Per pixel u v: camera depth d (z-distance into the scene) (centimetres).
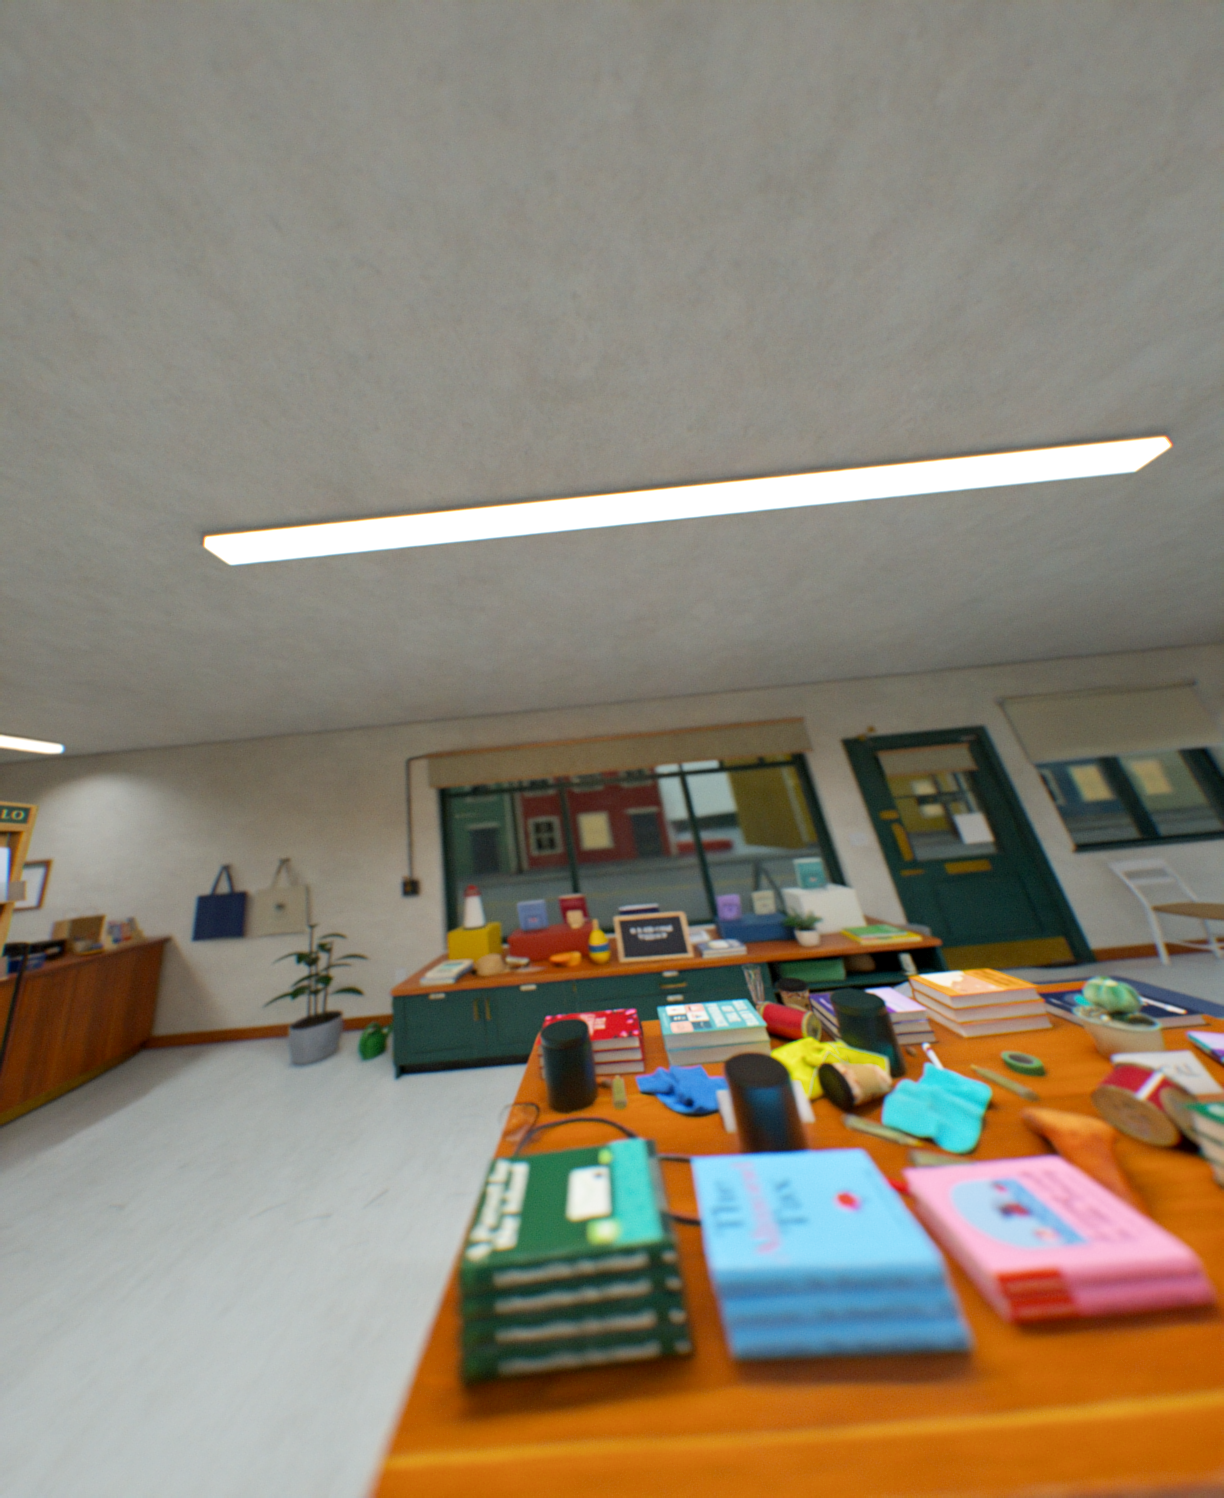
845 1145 68.6
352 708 295.1
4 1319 110.9
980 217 76.3
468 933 256.1
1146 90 64.1
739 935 244.7
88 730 288.6
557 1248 46.3
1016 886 286.8
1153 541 184.6
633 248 76.0
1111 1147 57.2
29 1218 144.2
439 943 289.5
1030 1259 45.5
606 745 323.4
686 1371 42.1
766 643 252.8
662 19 54.8
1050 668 332.1
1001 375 105.3
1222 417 124.0
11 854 107.5
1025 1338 42.1
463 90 58.5
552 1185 54.7
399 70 56.6
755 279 82.0
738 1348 42.5
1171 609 260.1
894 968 229.5
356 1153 160.5
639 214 71.9
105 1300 113.4
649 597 190.5
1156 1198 55.0
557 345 89.8
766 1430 37.5
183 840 317.9
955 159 69.1
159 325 80.3
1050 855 291.1
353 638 201.4
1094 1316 43.3
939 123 65.3
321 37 53.8
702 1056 97.1
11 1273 124.1
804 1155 58.6
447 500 127.0
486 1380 42.8
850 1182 53.7
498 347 89.2
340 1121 181.1
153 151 61.0
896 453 125.6
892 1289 43.2
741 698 334.7
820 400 107.3
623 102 60.7
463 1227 124.9
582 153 64.9
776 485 127.2
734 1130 74.1
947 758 311.3
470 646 220.7
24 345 81.4
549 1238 47.5
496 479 121.3
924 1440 36.0
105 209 65.9
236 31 52.9
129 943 271.0
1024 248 81.2
